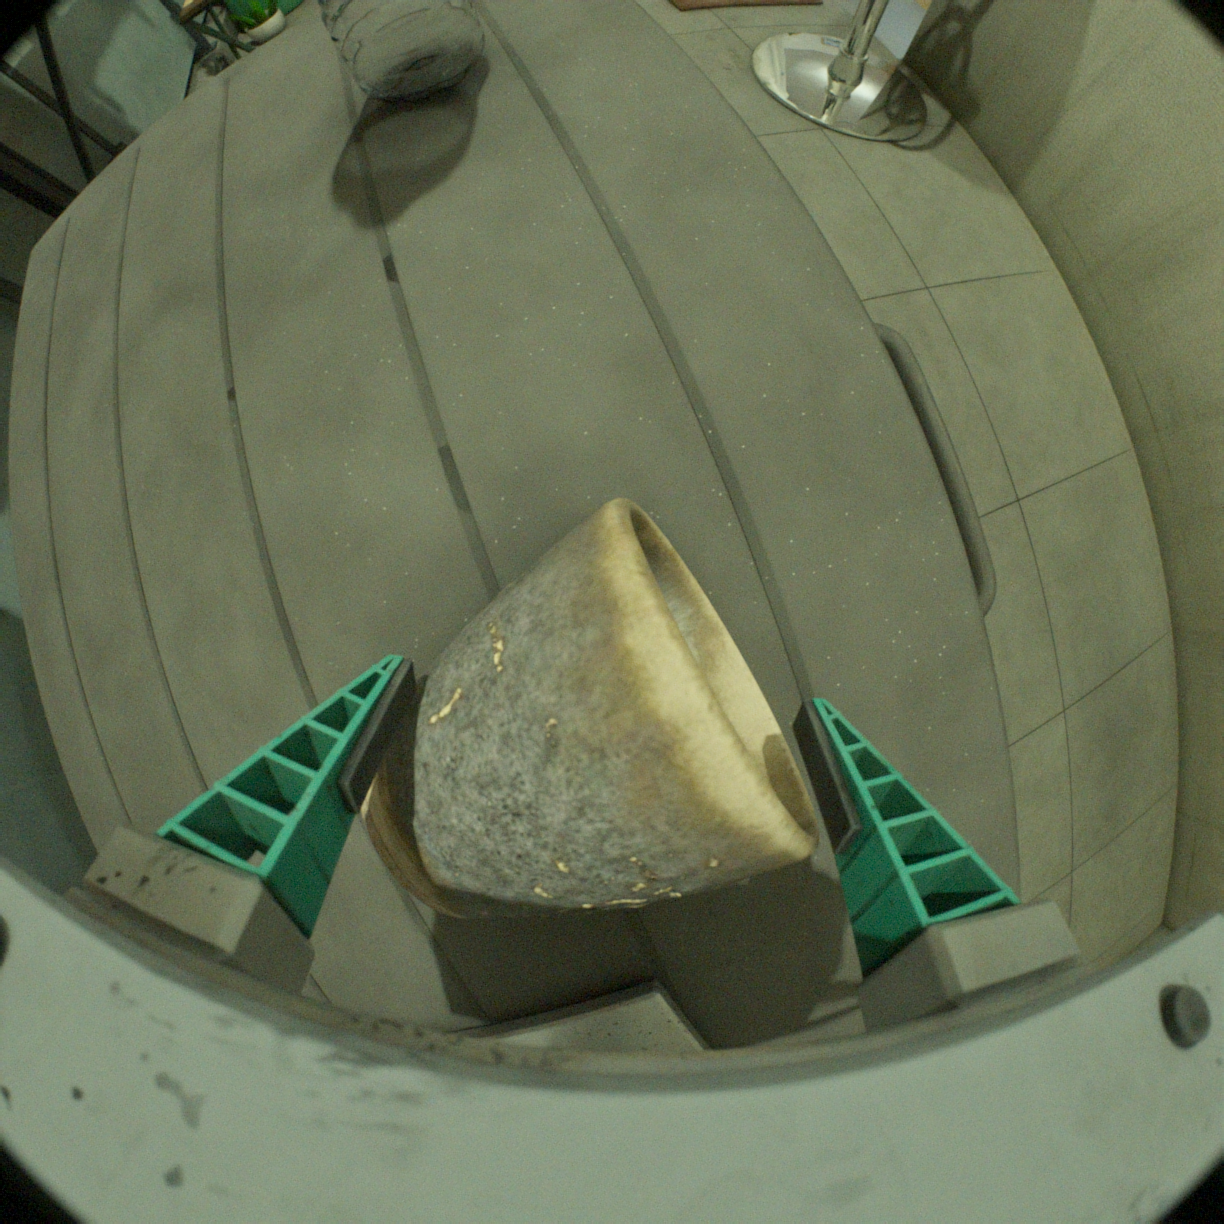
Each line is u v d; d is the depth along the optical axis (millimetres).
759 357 147
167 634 160
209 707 160
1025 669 692
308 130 148
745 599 151
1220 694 550
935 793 151
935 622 149
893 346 179
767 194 144
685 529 151
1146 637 677
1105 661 684
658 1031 148
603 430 150
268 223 151
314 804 59
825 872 154
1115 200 430
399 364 151
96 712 164
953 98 600
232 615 158
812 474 148
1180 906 634
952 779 151
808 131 660
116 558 160
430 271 150
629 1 139
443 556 154
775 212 144
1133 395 611
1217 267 313
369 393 152
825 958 155
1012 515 682
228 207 151
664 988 158
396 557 154
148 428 157
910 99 625
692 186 145
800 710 97
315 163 149
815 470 148
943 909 63
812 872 154
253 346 153
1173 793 684
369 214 149
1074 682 689
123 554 160
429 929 160
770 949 156
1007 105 500
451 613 154
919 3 607
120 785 165
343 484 154
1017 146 550
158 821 165
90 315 156
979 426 678
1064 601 684
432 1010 163
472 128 146
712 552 151
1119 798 692
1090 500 672
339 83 146
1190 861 621
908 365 178
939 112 639
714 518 150
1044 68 368
